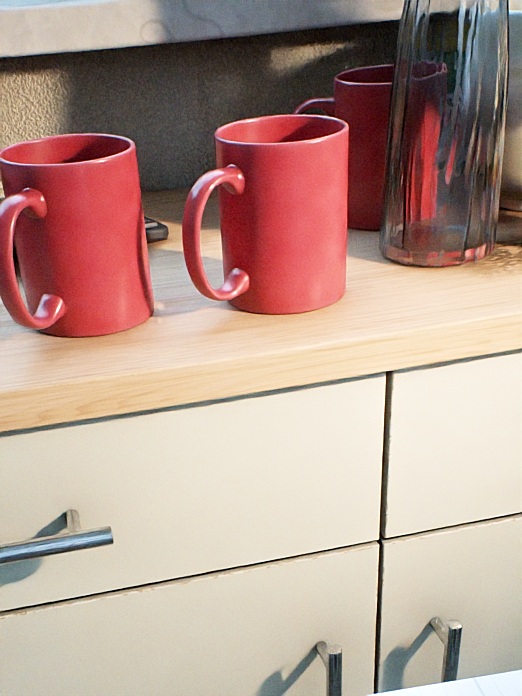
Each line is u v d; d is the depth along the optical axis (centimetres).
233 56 82.1
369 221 72.0
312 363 55.8
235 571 64.7
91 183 53.1
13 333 59.2
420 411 60.8
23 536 58.8
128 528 60.4
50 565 60.5
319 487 62.2
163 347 56.1
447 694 39.1
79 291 56.2
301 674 71.7
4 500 57.1
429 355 57.5
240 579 65.0
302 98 85.4
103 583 62.3
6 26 68.6
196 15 71.0
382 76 73.0
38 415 53.4
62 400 53.3
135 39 70.9
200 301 62.2
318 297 59.1
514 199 72.6
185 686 69.5
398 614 70.6
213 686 70.2
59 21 69.2
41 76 79.5
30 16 68.6
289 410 58.3
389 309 59.0
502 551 69.6
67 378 53.1
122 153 53.7
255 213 56.0
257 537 63.3
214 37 72.2
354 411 59.5
